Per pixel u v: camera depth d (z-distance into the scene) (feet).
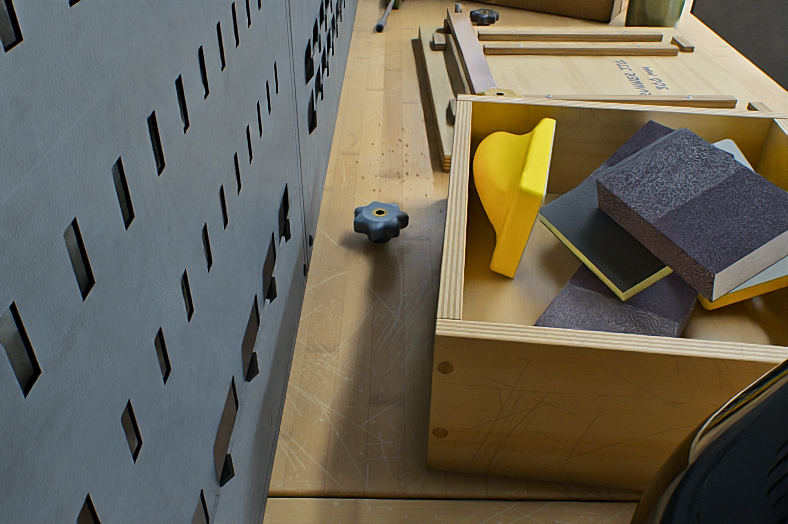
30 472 0.385
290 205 1.246
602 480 1.160
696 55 2.851
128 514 0.531
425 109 2.491
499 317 1.443
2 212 0.353
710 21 10.675
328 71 1.896
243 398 0.859
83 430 0.451
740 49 10.165
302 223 1.524
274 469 1.189
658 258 1.360
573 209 1.503
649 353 0.992
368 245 1.762
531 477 1.175
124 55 0.510
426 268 1.684
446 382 1.069
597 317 1.317
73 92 0.430
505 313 1.454
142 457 0.559
